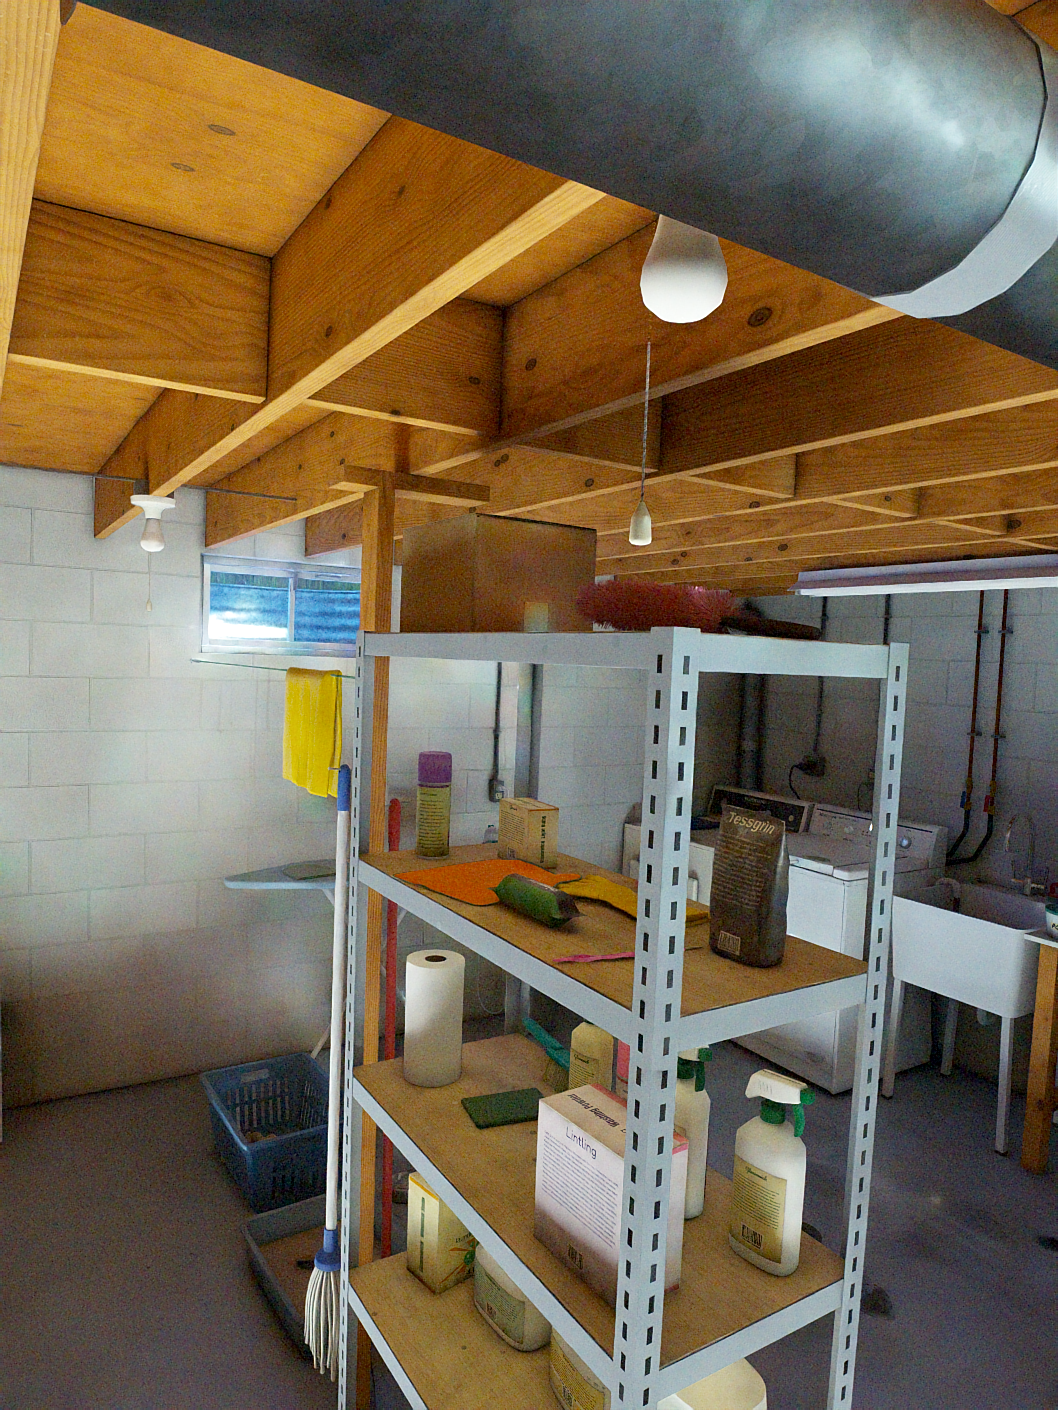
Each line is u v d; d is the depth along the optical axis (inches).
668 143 15.48
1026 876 146.71
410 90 13.98
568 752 180.55
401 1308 66.65
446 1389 59.20
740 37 14.28
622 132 15.15
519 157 16.08
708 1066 156.56
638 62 14.04
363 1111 78.49
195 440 74.29
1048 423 62.65
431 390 60.87
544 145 15.43
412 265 38.48
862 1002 46.21
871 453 75.15
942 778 162.66
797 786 191.18
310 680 89.95
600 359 53.80
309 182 46.83
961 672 159.57
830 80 15.35
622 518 103.60
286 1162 110.61
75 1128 127.33
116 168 45.87
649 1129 38.92
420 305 39.26
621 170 16.07
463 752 168.03
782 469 81.05
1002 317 21.99
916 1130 136.49
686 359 47.40
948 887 153.18
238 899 147.87
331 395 57.28
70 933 134.77
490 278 58.25
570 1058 62.04
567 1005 44.23
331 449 92.83
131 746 137.53
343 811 76.96
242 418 61.76
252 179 46.68
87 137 43.01
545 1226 48.99
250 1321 91.89
